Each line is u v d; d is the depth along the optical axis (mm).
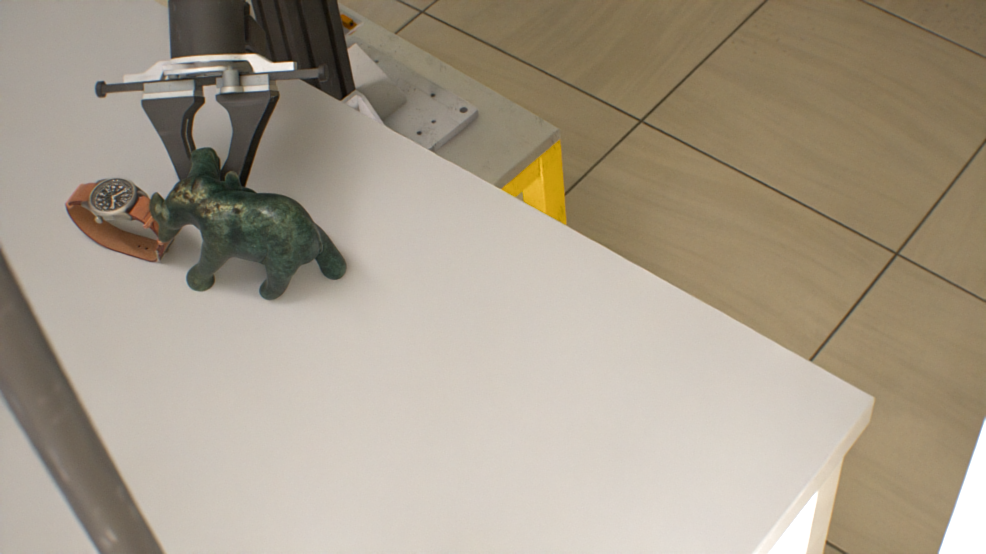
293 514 957
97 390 1034
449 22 2424
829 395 980
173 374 1038
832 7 2375
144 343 1058
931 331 1944
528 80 2319
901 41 2311
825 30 2340
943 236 2048
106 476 400
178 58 1054
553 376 1010
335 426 999
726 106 2247
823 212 2095
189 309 1075
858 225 2074
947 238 2045
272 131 1187
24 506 975
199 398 1023
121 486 410
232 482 976
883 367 1915
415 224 1109
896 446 1836
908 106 2217
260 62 1065
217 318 1067
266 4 1414
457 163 1561
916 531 1755
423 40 2400
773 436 963
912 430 1848
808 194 2119
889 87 2246
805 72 2281
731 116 2232
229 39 1055
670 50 2337
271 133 1185
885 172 2134
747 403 982
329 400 1013
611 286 1056
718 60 2314
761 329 1973
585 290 1055
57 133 1210
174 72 1055
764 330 1971
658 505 938
